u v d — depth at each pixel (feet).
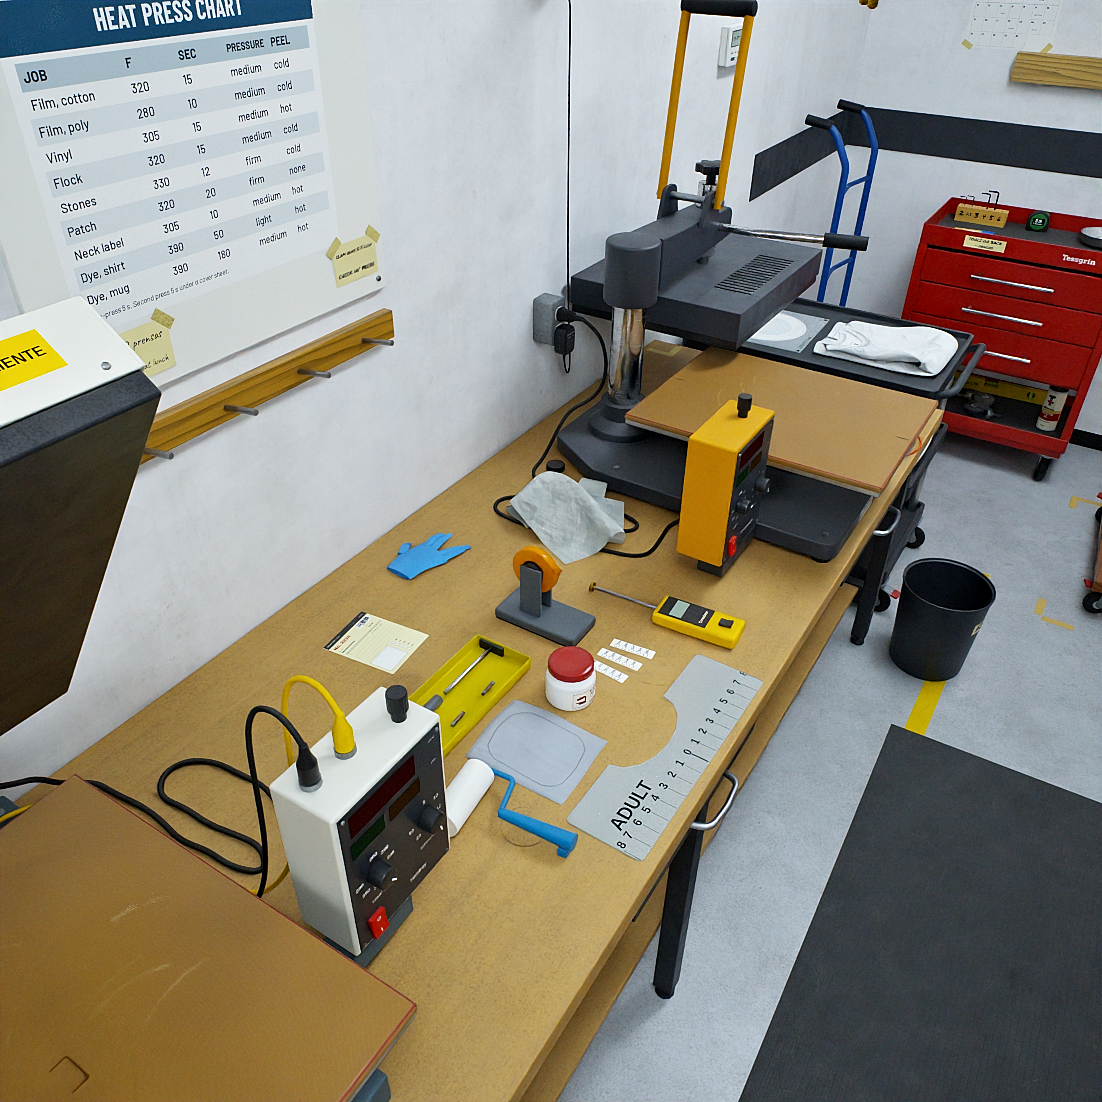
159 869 3.187
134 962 2.912
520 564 5.139
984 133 10.949
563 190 6.541
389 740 3.176
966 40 10.608
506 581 5.605
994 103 10.761
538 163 6.175
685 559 5.809
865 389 6.317
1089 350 10.187
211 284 4.216
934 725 7.997
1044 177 10.852
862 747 7.783
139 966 2.901
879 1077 5.612
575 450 6.586
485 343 6.323
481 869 3.962
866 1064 5.673
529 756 4.476
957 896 6.626
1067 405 11.822
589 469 6.421
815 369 8.259
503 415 6.823
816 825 7.129
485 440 6.722
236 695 4.794
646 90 7.083
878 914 6.506
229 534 4.864
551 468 6.621
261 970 2.895
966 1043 5.783
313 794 2.984
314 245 4.669
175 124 3.813
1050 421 11.179
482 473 6.633
